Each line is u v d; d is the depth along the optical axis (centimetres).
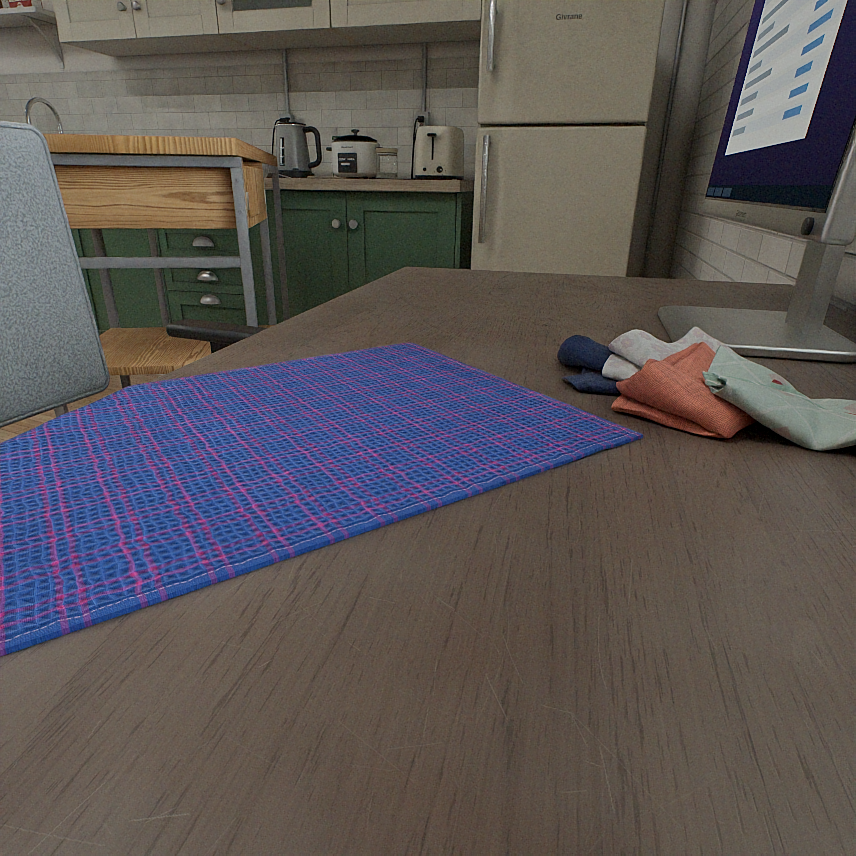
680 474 35.0
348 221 232.9
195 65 282.0
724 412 39.2
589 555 27.2
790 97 53.8
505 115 193.9
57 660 20.9
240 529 28.4
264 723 18.6
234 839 15.3
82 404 252.3
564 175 196.1
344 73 266.0
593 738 18.2
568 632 22.5
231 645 21.7
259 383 48.9
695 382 41.1
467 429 40.2
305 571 25.8
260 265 249.5
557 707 19.3
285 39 250.6
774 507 31.5
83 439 37.9
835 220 41.0
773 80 60.3
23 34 298.0
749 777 17.1
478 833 15.5
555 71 185.7
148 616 23.1
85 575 25.0
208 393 46.4
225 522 29.0
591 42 180.5
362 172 238.1
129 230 260.1
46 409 94.9
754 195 59.8
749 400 38.4
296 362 54.7
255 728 18.4
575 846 15.2
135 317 276.5
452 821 15.8
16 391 89.7
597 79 183.7
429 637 22.2
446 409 43.8
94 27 254.6
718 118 195.2
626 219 196.3
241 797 16.3
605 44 179.8
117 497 31.1
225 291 258.4
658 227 257.6
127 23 250.3
